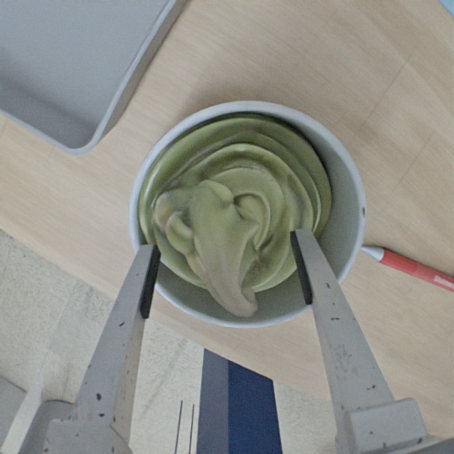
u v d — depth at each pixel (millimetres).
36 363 1418
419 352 241
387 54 162
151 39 125
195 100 172
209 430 502
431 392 262
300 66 166
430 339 236
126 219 196
